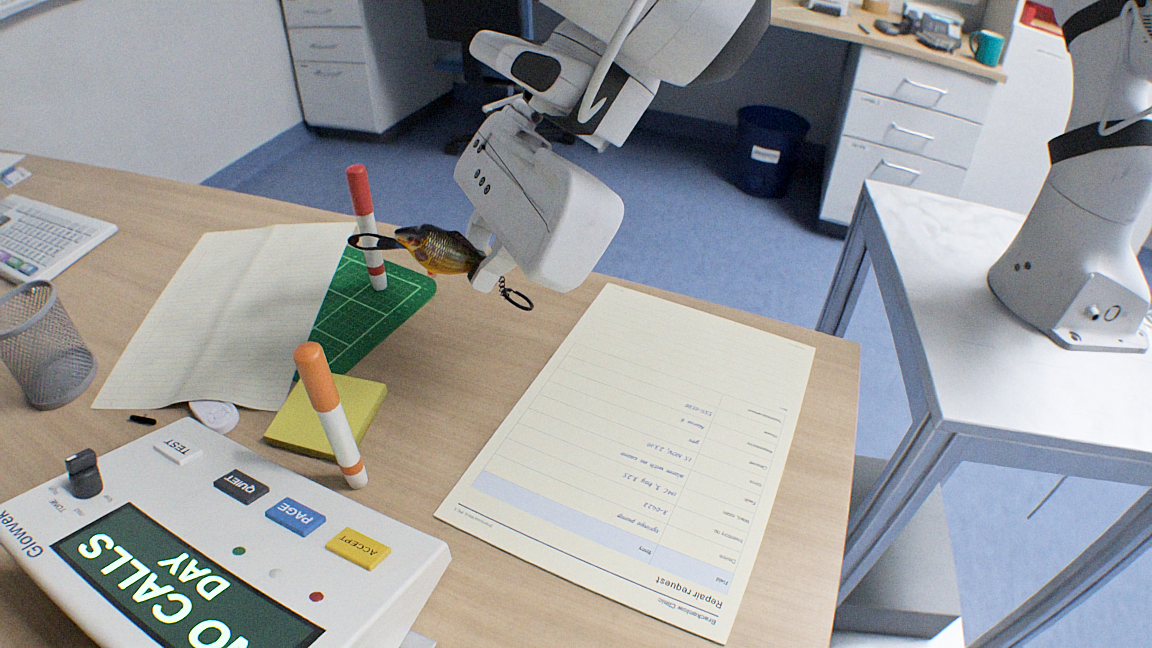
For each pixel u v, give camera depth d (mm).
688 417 469
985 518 1202
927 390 498
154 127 1926
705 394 487
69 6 1433
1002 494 1247
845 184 1876
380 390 475
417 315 563
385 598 307
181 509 333
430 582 351
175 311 568
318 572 314
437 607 356
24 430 444
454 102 3028
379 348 530
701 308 572
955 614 803
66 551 270
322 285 595
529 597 362
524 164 433
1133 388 478
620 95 390
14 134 1417
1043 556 1111
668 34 298
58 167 897
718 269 1908
